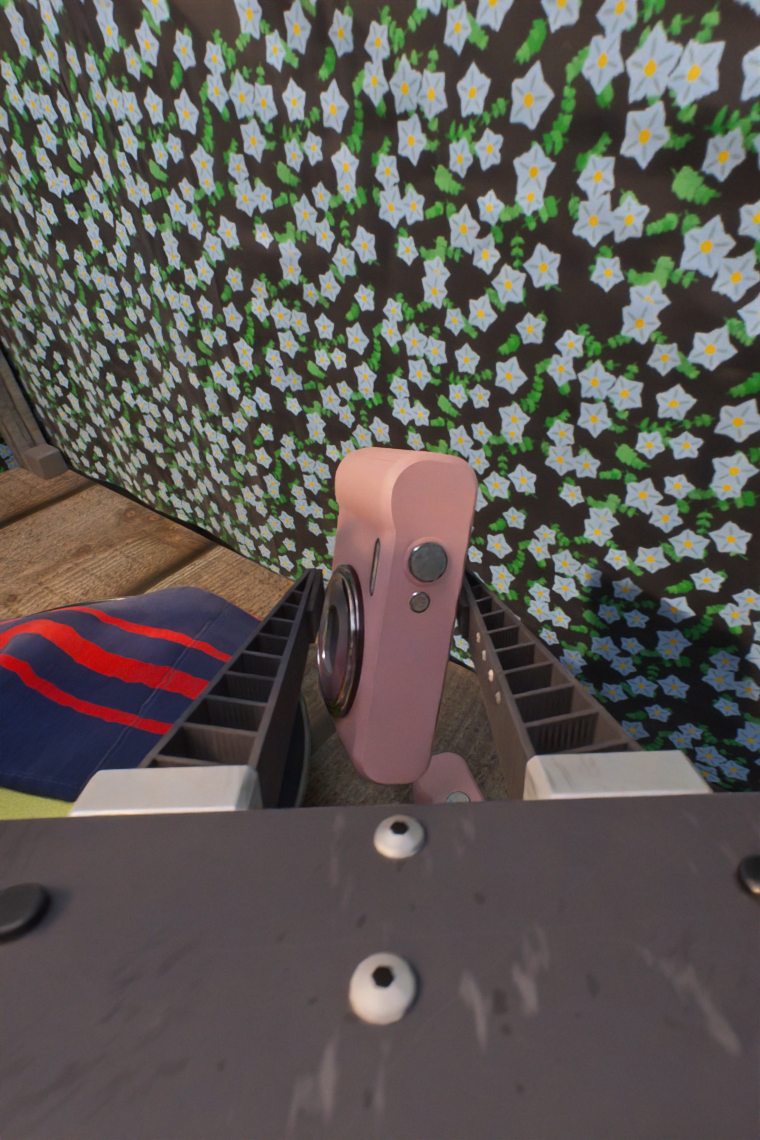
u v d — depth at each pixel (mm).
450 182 241
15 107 387
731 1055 50
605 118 197
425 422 321
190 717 114
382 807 77
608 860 68
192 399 443
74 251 436
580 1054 50
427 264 268
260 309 350
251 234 323
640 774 91
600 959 58
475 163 230
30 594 502
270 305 344
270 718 112
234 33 268
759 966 57
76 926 62
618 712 346
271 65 266
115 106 328
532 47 199
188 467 516
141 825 75
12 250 497
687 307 212
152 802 88
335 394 356
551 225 224
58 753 245
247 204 313
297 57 257
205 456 479
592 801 77
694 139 186
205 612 311
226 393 411
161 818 76
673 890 64
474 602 163
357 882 66
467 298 263
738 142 181
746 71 173
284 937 60
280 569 500
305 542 460
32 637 271
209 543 545
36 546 557
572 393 256
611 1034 52
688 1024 52
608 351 236
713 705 306
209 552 535
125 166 350
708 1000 54
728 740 313
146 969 58
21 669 259
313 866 68
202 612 310
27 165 411
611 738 108
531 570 327
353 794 344
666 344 222
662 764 93
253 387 391
